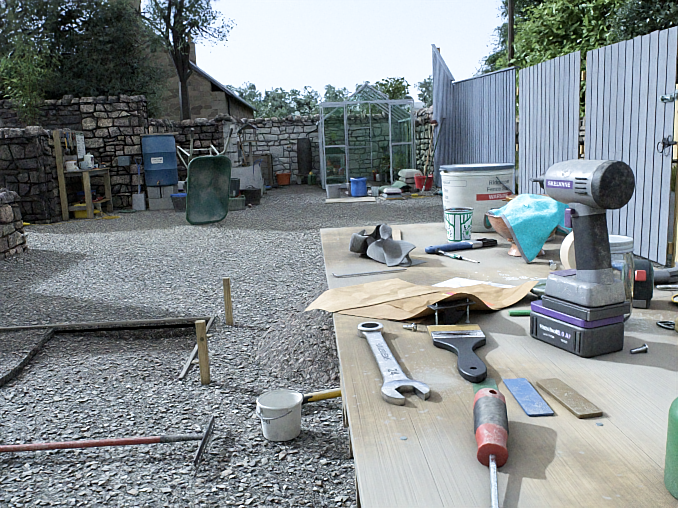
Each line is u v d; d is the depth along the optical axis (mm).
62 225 9562
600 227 805
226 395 2779
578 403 669
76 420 2579
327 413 2559
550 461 563
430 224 2129
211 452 2261
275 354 3128
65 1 11607
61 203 10246
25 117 10626
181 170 14376
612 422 632
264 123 16880
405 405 697
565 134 6596
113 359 3474
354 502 1922
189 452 2283
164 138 10999
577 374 763
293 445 2290
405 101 14366
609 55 5534
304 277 5161
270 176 16415
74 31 12189
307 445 2298
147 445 2345
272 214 9839
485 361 821
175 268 5782
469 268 1400
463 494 517
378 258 1504
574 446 588
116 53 11780
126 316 4179
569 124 6488
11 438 2438
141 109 11495
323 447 2276
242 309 4226
